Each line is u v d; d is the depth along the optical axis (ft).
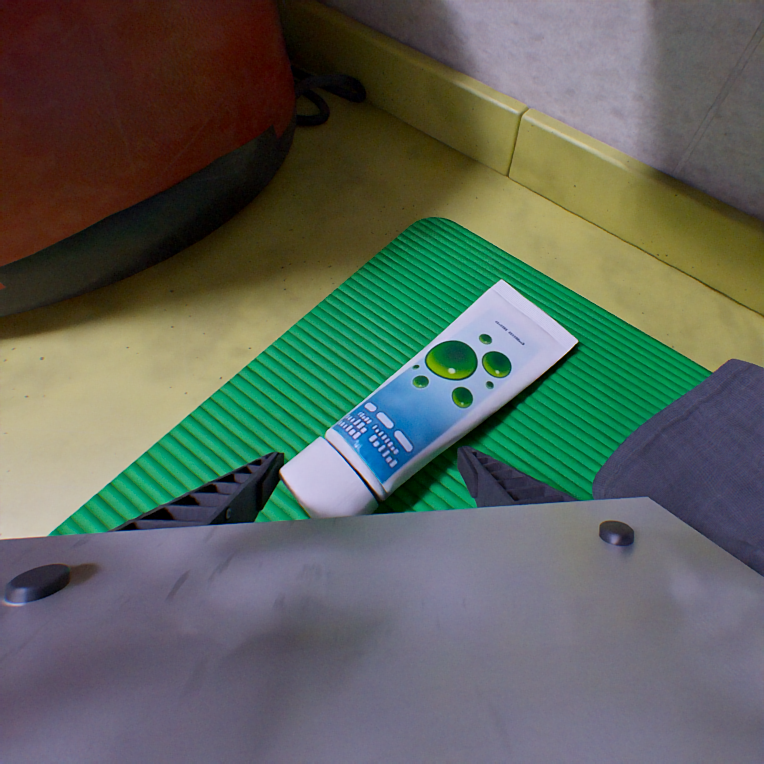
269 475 0.484
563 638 0.172
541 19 0.800
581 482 0.640
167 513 0.361
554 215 0.977
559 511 0.285
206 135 0.676
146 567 0.206
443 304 0.783
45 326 0.670
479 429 0.663
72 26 0.478
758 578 0.218
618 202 0.902
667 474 0.641
